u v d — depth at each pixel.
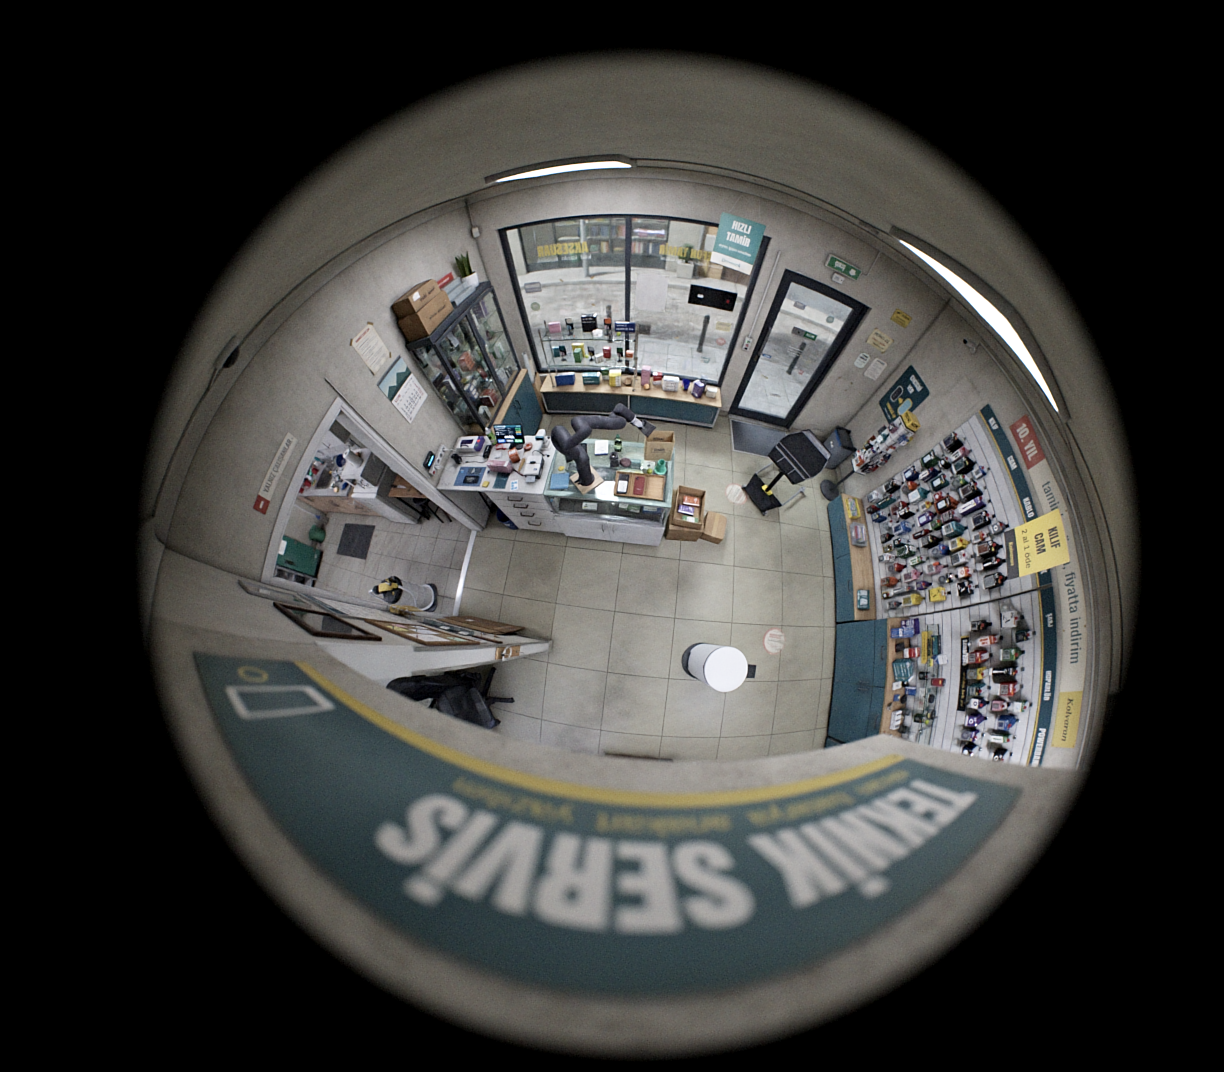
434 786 0.160
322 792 0.067
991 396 0.761
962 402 1.093
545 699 2.390
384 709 0.268
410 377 1.315
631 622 2.638
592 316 2.081
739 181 0.689
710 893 0.093
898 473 2.069
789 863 0.109
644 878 0.111
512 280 1.719
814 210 0.732
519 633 2.560
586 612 2.650
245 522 0.387
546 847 0.132
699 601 2.716
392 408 1.258
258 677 0.110
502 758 0.272
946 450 1.333
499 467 1.916
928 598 1.623
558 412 3.308
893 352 1.675
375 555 2.704
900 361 1.725
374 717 0.225
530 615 2.617
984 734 0.662
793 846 0.129
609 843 0.150
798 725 2.349
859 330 1.649
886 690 1.642
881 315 1.372
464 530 2.843
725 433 3.333
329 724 0.151
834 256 1.046
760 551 2.887
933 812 0.089
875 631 1.973
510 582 2.702
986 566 0.981
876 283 1.099
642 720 2.371
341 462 1.989
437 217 0.672
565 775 0.268
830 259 1.089
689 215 1.090
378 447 1.252
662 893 0.096
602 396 2.963
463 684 1.818
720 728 2.356
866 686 1.910
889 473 2.227
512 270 1.608
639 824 0.182
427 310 1.025
